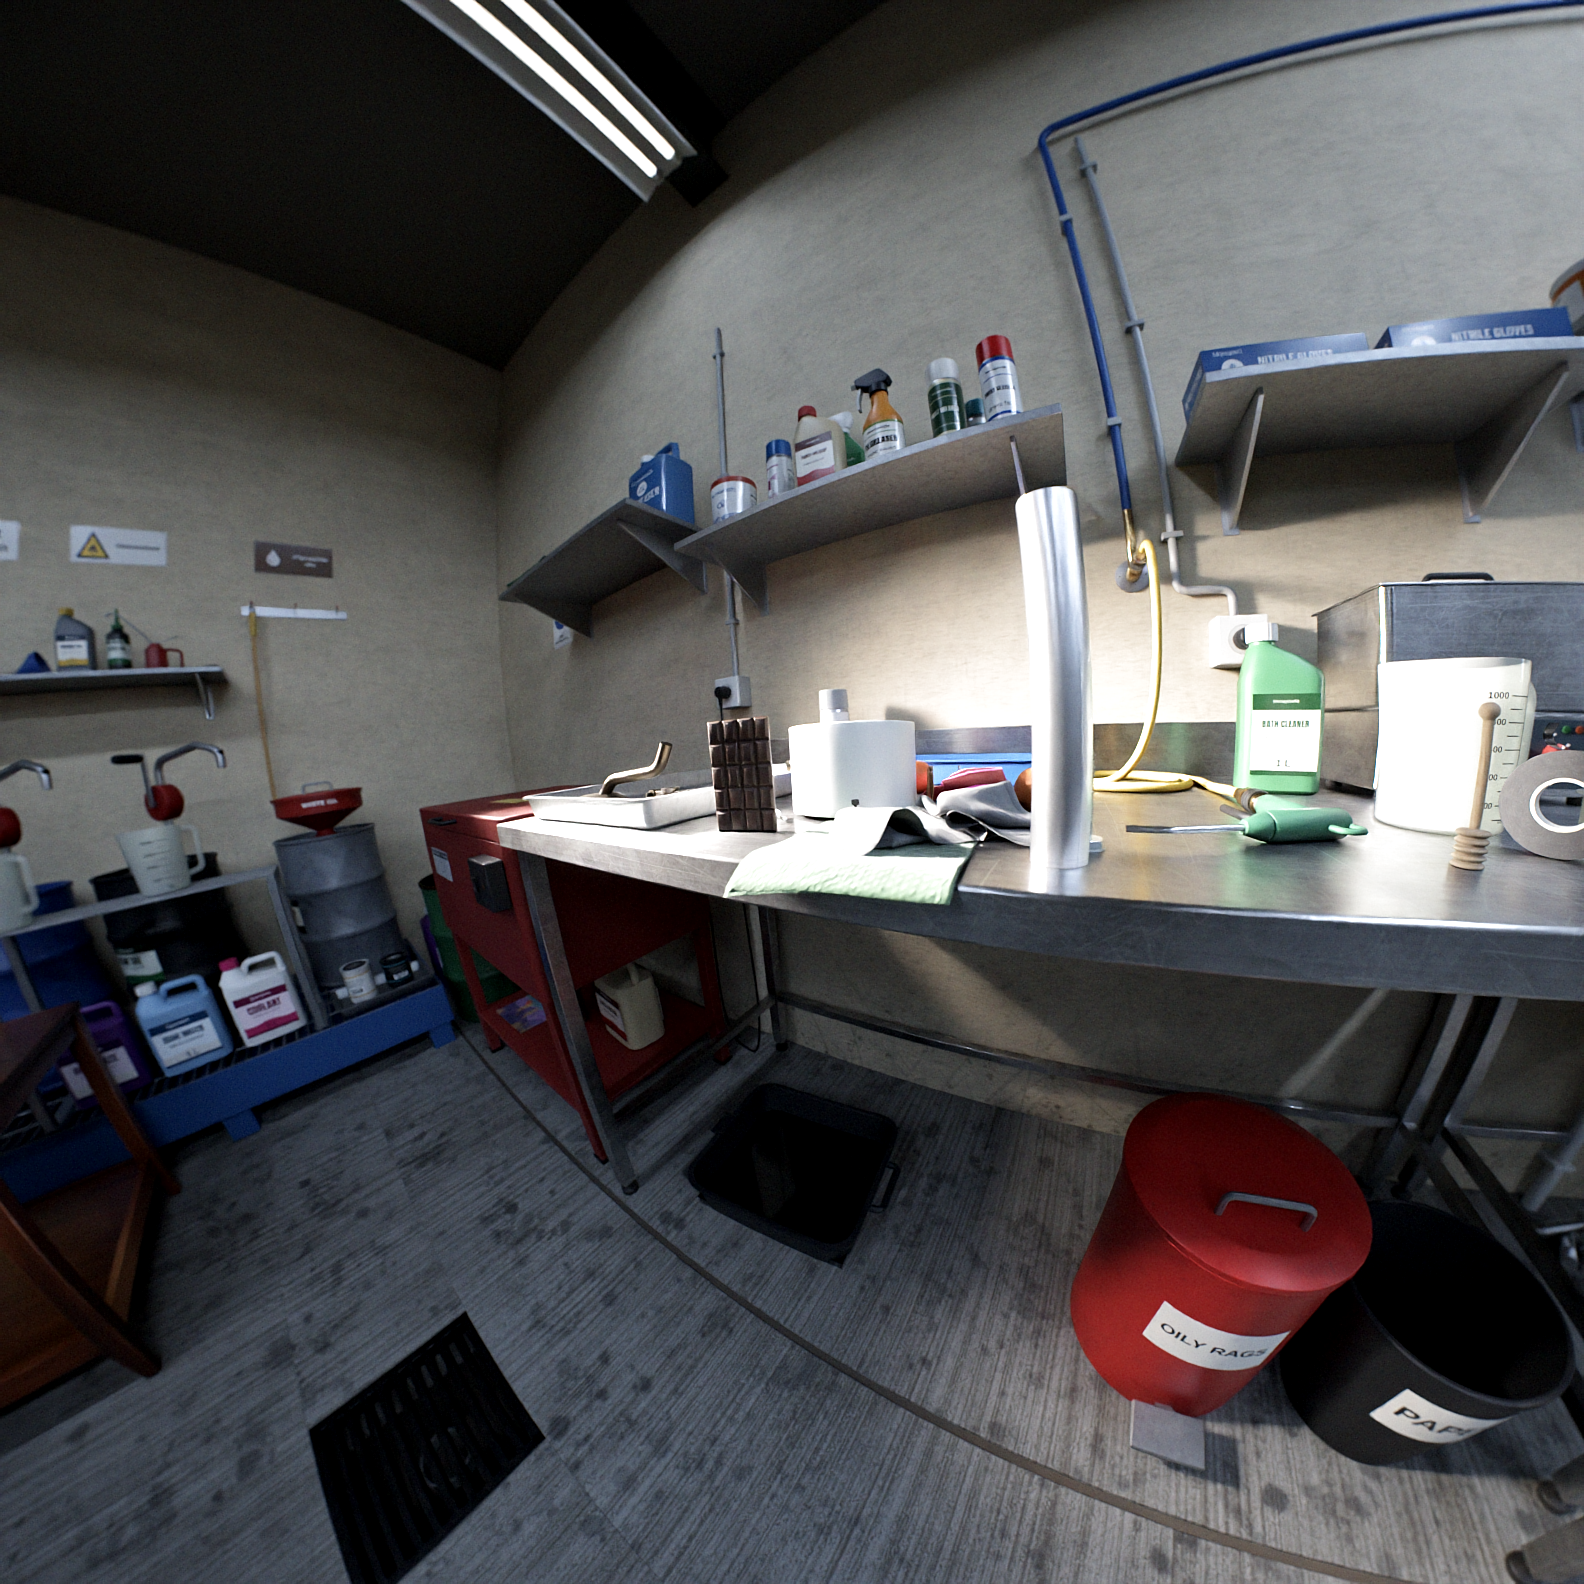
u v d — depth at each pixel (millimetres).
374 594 1496
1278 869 212
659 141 650
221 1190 575
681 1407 411
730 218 879
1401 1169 484
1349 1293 256
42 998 489
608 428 1320
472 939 1009
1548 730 139
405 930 1696
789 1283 616
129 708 818
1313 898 168
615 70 454
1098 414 615
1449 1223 263
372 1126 886
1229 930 177
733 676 1135
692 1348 500
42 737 606
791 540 939
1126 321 535
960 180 575
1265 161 302
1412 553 401
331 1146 791
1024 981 916
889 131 595
